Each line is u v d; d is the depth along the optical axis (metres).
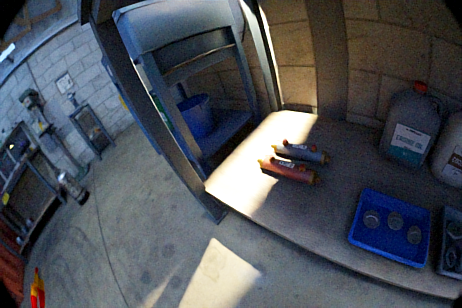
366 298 0.280
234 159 0.668
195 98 0.920
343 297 0.322
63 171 0.991
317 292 0.372
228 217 0.704
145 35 0.370
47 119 1.278
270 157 0.521
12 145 0.743
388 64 0.368
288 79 0.754
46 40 0.765
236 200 0.518
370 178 0.403
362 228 0.314
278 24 0.565
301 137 0.644
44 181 1.066
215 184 0.597
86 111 1.799
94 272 0.593
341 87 0.594
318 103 0.738
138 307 0.439
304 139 0.629
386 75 0.406
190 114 0.778
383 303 0.231
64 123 1.541
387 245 0.249
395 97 0.317
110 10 0.167
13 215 0.775
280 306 0.378
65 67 1.266
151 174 1.140
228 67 0.941
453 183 0.196
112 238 0.772
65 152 1.543
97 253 0.700
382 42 0.330
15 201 0.851
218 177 0.619
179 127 0.590
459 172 0.165
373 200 0.344
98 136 2.073
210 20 0.512
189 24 0.460
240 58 0.714
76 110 1.426
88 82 1.674
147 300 0.467
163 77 0.509
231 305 0.420
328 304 0.326
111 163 1.599
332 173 0.472
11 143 0.723
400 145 0.344
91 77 1.682
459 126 0.138
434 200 0.233
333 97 0.656
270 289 0.433
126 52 0.268
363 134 0.540
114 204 1.015
